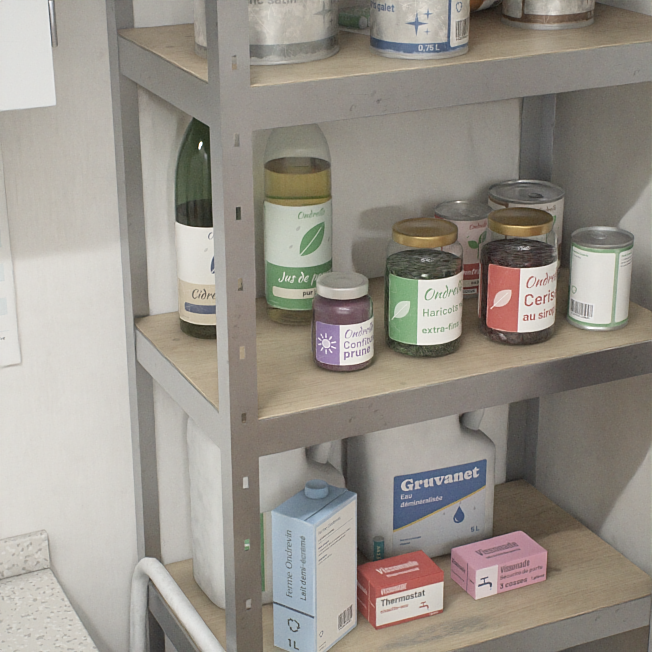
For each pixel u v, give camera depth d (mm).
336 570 1810
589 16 1744
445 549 2032
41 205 1792
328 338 1701
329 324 1694
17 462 1890
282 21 1549
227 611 1696
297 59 1569
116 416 1930
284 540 1777
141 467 1926
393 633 1866
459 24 1585
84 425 1914
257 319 1875
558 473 2212
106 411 1921
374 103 1537
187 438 1907
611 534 2113
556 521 2127
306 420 1629
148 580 1955
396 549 2004
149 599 1995
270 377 1706
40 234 1804
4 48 1479
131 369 1891
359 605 1909
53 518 1939
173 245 1885
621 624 1944
